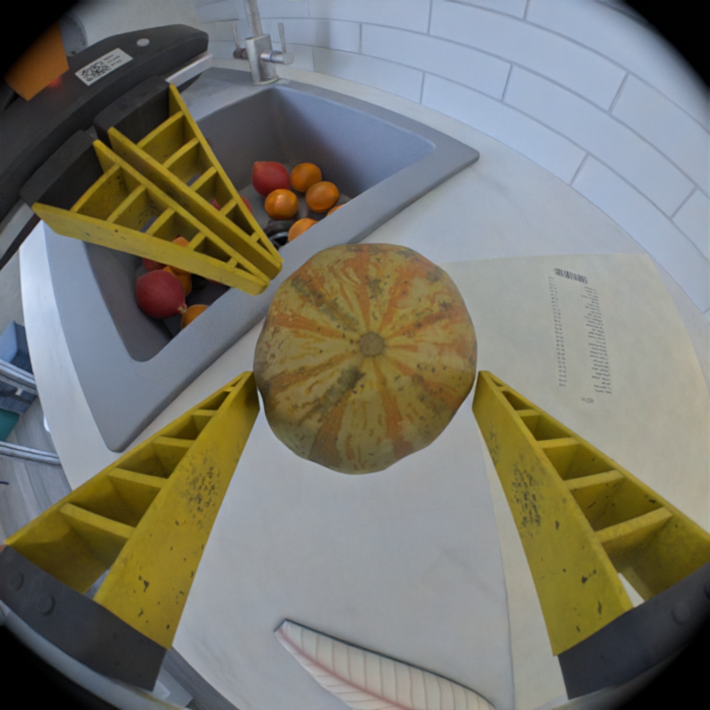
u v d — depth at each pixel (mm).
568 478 73
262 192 514
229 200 109
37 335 257
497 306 247
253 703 132
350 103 375
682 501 167
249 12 293
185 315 402
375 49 344
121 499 64
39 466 1032
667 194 206
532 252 270
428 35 275
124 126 84
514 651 143
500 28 208
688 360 220
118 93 79
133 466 68
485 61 260
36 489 985
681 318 241
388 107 383
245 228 114
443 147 323
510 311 246
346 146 442
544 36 182
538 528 60
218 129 429
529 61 222
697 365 217
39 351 248
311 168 507
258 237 110
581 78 194
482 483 197
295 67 475
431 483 199
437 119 368
